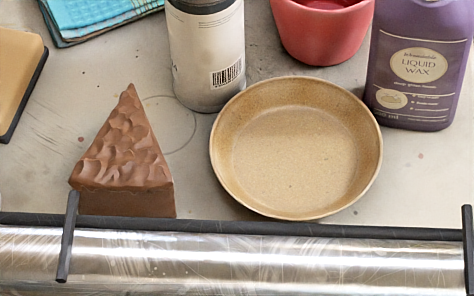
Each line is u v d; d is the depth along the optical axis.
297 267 0.415
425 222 0.942
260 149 0.981
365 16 0.972
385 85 0.946
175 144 0.992
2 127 0.980
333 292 0.415
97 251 0.420
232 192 0.934
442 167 0.972
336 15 0.950
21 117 1.012
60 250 0.418
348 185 0.958
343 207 0.922
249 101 0.996
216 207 0.955
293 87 1.002
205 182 0.969
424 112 0.967
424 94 0.945
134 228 0.437
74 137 0.999
